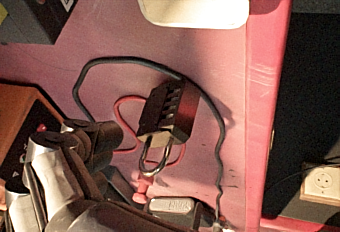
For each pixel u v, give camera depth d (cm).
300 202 91.6
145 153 32.1
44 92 43.3
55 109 44.9
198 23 22.4
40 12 23.2
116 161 59.6
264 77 30.0
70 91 41.3
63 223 6.6
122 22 28.5
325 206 90.0
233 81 31.5
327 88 108.2
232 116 36.9
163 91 33.3
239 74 30.4
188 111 31.4
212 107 35.3
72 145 9.9
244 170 48.8
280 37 25.9
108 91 39.0
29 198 10.7
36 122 41.4
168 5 23.9
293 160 98.0
